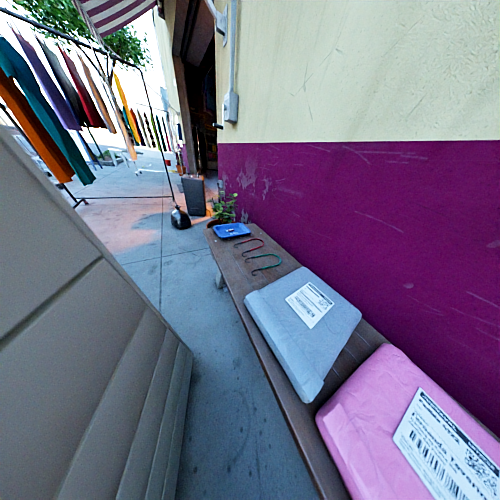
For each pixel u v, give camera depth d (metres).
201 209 1.807
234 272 0.501
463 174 0.266
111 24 2.204
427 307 0.347
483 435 0.218
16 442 0.083
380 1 0.310
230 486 0.374
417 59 0.284
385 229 0.387
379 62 0.330
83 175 1.279
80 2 1.718
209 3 0.780
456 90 0.254
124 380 0.175
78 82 1.014
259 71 0.688
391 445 0.196
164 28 2.749
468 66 0.240
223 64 0.988
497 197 0.242
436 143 0.285
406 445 0.196
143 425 0.215
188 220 1.498
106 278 0.150
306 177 0.578
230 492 0.368
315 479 0.189
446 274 0.309
